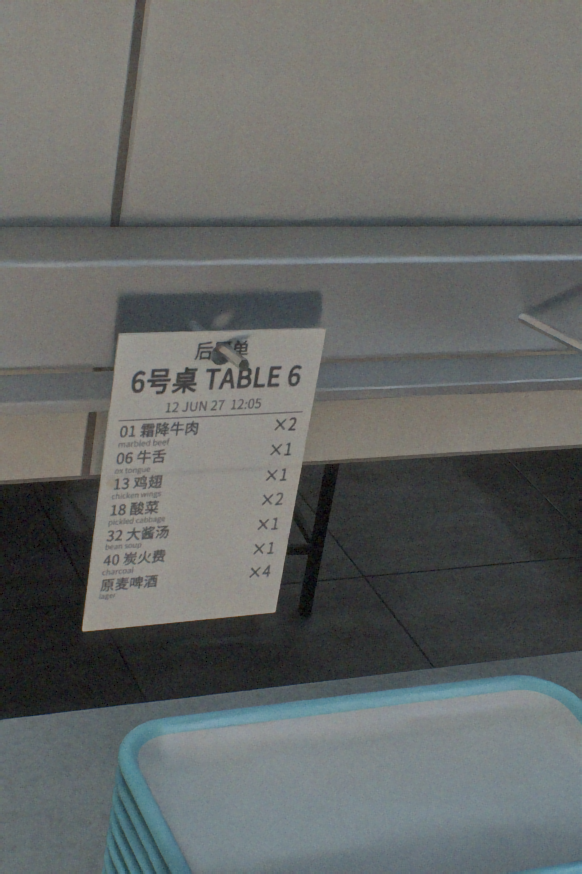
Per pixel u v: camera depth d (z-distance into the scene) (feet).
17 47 1.828
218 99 1.944
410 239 2.069
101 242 1.910
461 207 2.138
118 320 1.913
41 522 12.225
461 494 13.558
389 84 2.019
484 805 2.747
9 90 1.846
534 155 2.143
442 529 13.028
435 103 2.054
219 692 10.794
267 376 1.915
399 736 2.870
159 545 1.967
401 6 1.977
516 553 12.885
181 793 2.658
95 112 1.895
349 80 1.996
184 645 11.180
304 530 11.660
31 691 10.507
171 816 2.601
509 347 2.142
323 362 2.168
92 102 1.889
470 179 2.124
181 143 1.952
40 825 2.922
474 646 11.698
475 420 2.307
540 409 2.342
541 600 12.353
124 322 1.917
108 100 1.895
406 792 2.745
